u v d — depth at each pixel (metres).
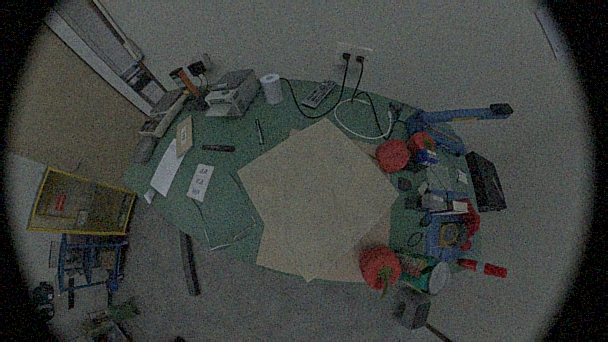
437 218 0.217
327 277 0.194
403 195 0.251
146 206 1.034
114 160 0.541
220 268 0.838
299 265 0.205
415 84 0.307
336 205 0.249
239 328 0.600
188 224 0.234
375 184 0.263
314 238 0.225
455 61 0.162
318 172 0.279
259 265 0.206
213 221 0.240
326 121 0.339
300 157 0.294
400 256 0.170
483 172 0.306
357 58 0.283
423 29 0.146
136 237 0.850
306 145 0.307
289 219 0.241
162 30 0.189
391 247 0.208
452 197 0.233
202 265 0.833
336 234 0.227
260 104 0.379
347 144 0.306
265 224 0.237
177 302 0.624
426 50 0.191
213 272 0.817
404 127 0.336
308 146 0.305
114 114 0.455
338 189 0.262
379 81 0.361
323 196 0.257
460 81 0.199
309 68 0.391
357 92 0.402
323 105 0.368
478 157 0.343
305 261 0.208
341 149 0.301
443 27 0.110
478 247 0.157
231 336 0.550
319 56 0.338
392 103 0.361
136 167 0.308
